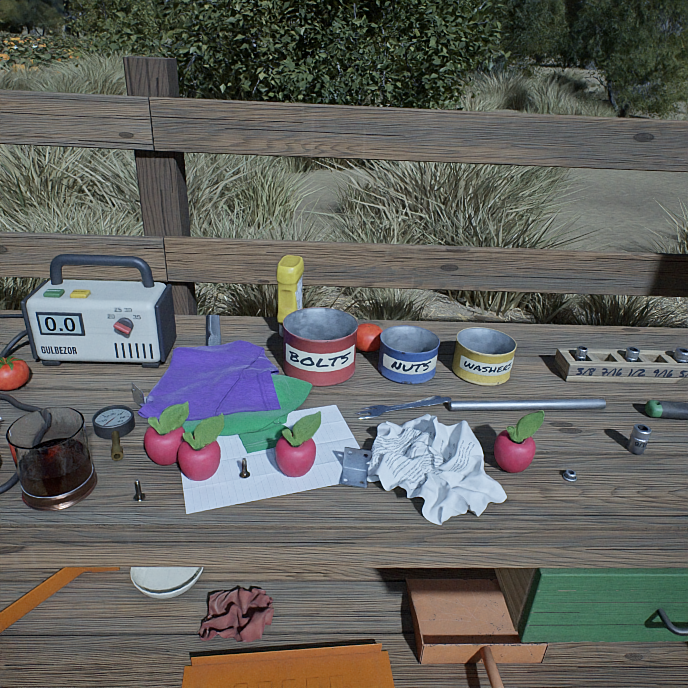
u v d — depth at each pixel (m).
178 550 0.724
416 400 0.891
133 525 0.640
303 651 1.110
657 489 0.735
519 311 3.330
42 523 0.635
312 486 0.708
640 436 0.783
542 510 0.691
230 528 0.645
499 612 1.230
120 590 1.236
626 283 1.750
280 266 0.980
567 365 0.958
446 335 1.098
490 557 0.753
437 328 1.123
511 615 0.861
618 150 1.560
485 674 1.110
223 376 0.877
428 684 1.087
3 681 1.053
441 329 1.120
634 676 1.121
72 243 1.620
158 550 0.722
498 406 0.868
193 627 1.168
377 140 1.522
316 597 1.245
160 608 1.202
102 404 0.841
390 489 0.696
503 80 15.198
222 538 0.651
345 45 5.644
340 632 1.177
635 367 0.955
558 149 1.552
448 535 0.664
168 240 1.628
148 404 0.822
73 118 1.466
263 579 1.280
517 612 0.838
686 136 1.549
